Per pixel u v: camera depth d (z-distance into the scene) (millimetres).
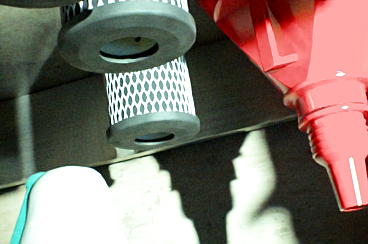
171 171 589
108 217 92
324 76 375
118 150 592
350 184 372
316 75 379
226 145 580
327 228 532
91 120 609
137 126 404
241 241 552
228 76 578
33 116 631
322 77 375
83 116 613
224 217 562
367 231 522
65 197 89
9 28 507
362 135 377
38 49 551
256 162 567
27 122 631
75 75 617
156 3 268
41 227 85
